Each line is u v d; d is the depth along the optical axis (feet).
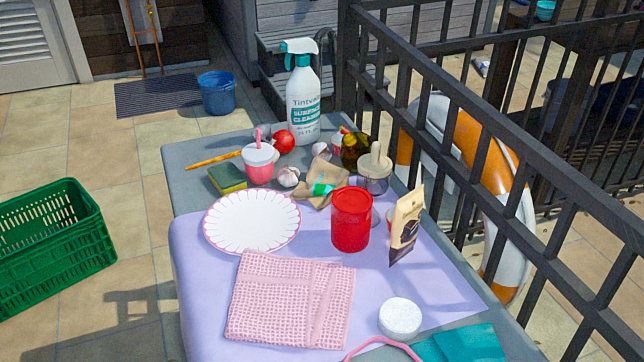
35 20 10.873
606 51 6.487
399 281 3.098
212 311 2.898
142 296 6.845
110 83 11.993
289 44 3.733
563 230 2.534
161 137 10.081
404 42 3.714
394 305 2.828
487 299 2.993
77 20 11.101
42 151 9.658
